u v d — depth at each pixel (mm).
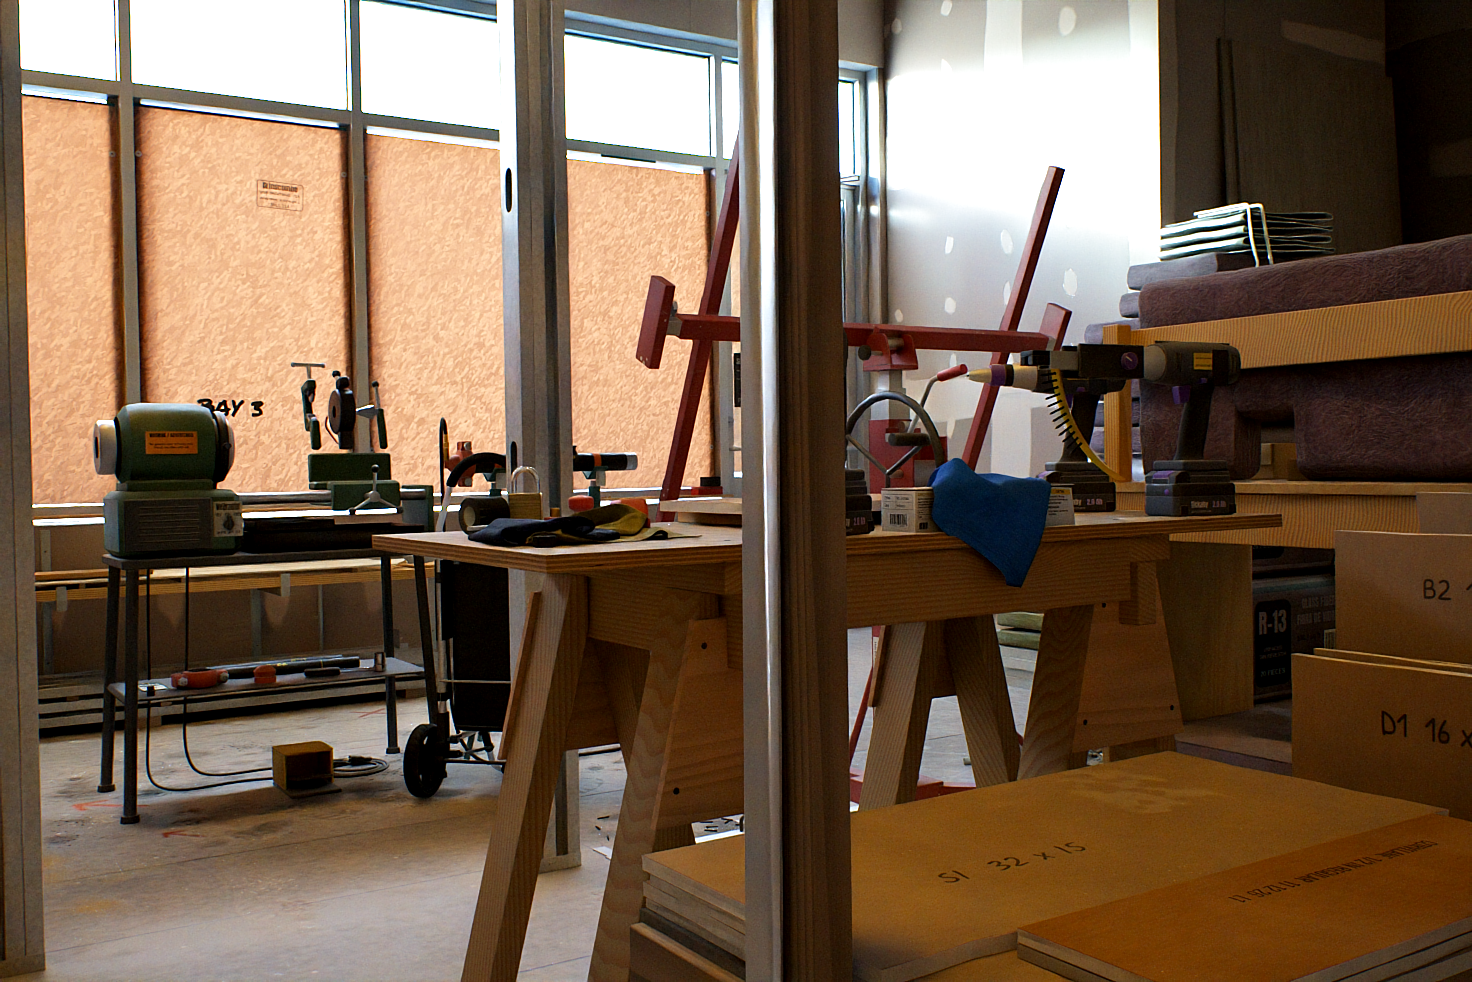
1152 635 1943
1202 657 2752
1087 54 6066
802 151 1029
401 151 5993
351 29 5819
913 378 7127
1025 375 2202
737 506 1857
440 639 3735
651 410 6686
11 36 2443
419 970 2446
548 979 2393
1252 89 6008
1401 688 1610
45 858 3200
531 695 1854
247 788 3871
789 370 1049
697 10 6634
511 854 1798
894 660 2216
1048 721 1913
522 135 2982
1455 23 6674
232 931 2670
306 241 5771
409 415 6020
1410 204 6890
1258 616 4845
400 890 2912
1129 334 2571
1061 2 6189
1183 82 5825
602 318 6536
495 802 3661
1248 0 6059
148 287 5433
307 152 5771
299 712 5070
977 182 6683
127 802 3507
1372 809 1500
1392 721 1620
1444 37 6721
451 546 1588
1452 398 2091
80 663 5166
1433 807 1504
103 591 4768
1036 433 6387
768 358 1054
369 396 5922
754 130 1062
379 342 5945
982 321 6677
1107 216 5991
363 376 5856
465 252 6158
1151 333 2534
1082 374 1915
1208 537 2401
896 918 1170
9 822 2448
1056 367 1903
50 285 5243
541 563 1376
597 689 1952
